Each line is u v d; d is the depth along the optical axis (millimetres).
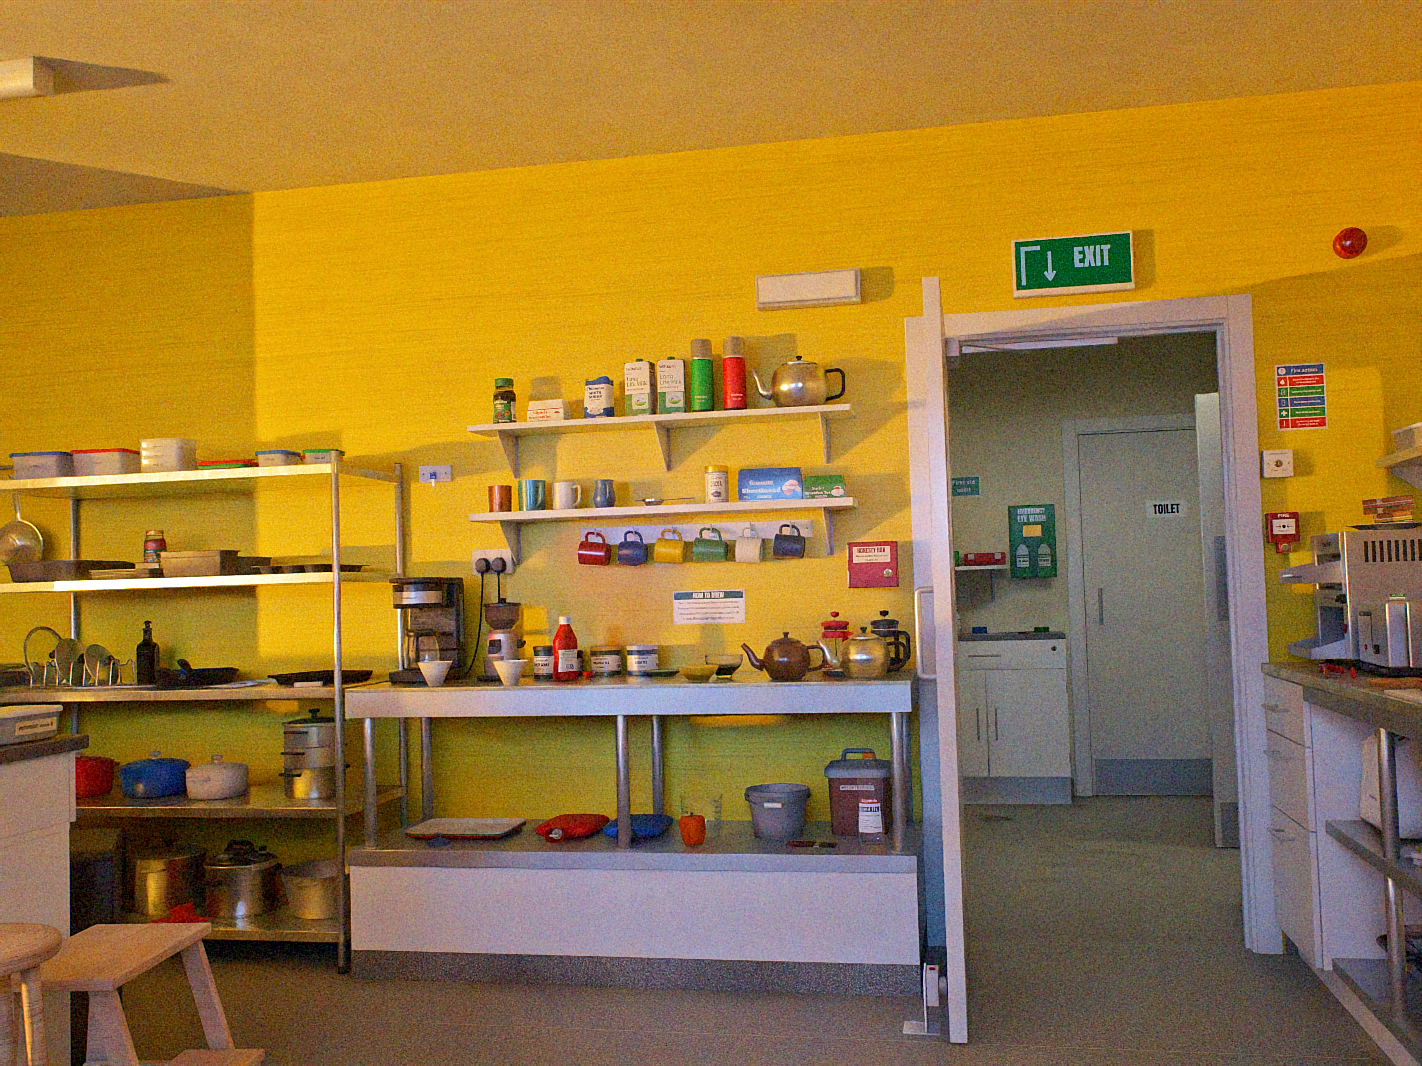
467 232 4581
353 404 4640
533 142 4307
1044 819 6322
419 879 3952
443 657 4363
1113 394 7029
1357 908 3468
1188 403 6951
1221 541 5564
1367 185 4007
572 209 4508
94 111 3929
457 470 4553
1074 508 7030
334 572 4094
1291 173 4052
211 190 4707
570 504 4327
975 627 7057
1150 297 4120
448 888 3933
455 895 3928
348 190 4677
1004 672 6762
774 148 4377
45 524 4866
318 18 3348
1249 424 4032
